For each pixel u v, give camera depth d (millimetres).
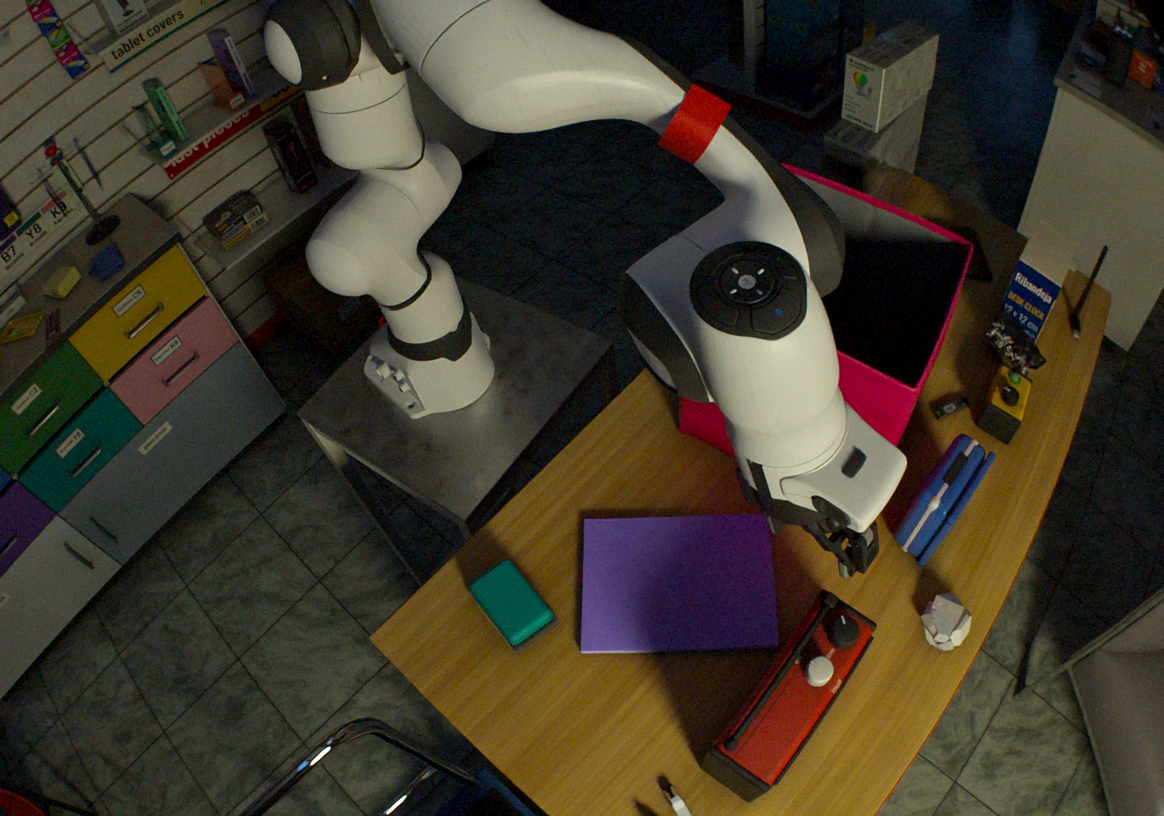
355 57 485
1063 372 848
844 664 617
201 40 1648
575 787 719
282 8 461
